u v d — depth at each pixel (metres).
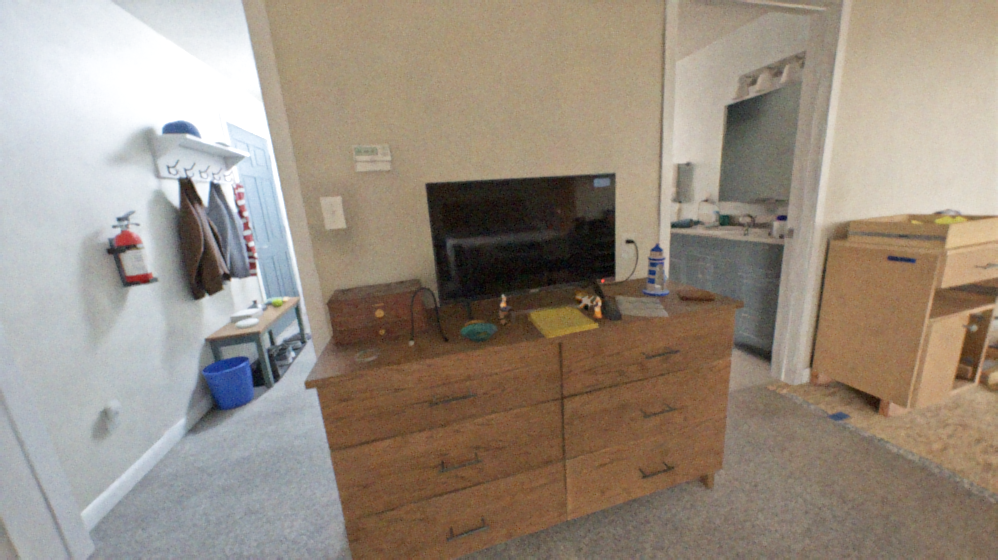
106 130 1.757
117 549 1.326
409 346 1.014
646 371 1.162
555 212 1.290
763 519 1.271
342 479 0.941
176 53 2.408
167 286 2.041
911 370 1.640
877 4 1.706
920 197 2.081
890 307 1.685
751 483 1.425
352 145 1.175
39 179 1.408
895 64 1.816
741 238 2.375
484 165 1.334
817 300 2.007
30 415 1.177
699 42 2.975
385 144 1.203
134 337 1.766
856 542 1.169
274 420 2.084
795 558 1.133
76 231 1.534
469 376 0.985
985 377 1.951
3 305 1.233
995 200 2.297
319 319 1.265
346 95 1.163
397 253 1.309
